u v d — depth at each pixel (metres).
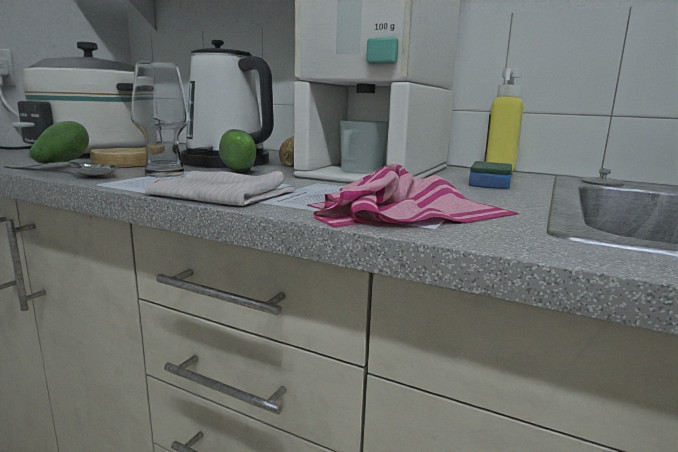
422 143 0.744
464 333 0.459
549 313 0.416
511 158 0.826
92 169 0.678
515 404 0.451
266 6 1.101
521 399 0.447
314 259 0.475
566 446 0.436
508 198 0.639
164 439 0.745
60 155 0.749
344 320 0.523
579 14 0.810
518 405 0.449
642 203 0.732
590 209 0.761
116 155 0.808
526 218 0.524
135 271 0.683
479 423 0.474
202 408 0.680
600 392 0.410
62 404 0.878
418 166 0.742
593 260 0.383
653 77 0.781
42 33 1.111
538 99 0.872
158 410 0.734
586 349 0.408
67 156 0.757
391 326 0.496
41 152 0.735
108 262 0.705
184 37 1.231
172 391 0.705
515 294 0.387
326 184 0.704
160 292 0.663
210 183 0.569
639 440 0.404
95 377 0.799
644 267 0.369
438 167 0.874
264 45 1.122
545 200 0.633
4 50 1.034
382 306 0.496
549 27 0.836
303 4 0.683
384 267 0.439
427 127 0.758
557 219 0.507
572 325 0.409
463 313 0.454
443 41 0.772
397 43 0.623
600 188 0.754
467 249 0.403
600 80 0.818
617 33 0.791
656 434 0.396
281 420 0.608
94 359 0.787
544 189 0.721
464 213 0.533
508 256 0.387
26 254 0.813
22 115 0.877
